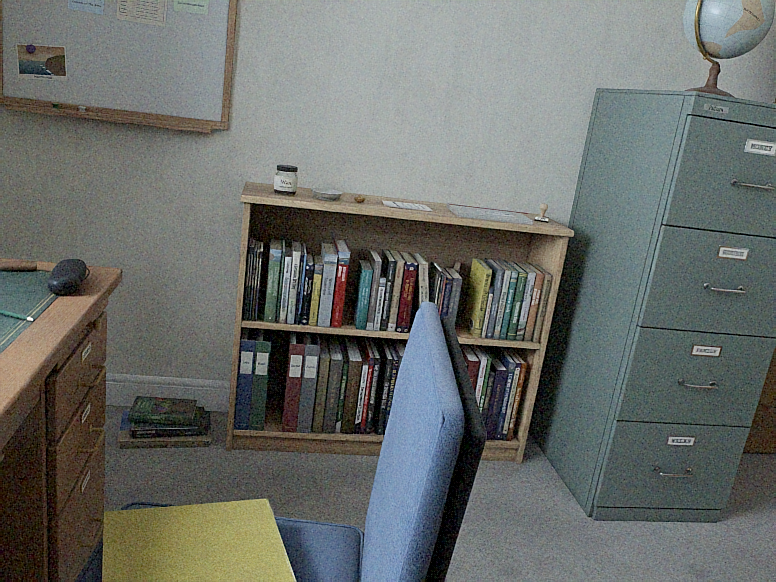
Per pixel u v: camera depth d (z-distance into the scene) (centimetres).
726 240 195.5
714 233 194.3
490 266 234.1
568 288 248.5
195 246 237.5
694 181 188.8
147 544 102.3
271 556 103.6
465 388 82.7
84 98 217.2
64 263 140.8
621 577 192.2
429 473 71.8
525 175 247.4
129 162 226.3
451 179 243.9
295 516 199.8
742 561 206.8
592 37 236.5
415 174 241.5
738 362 208.3
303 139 232.4
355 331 223.8
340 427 235.0
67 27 210.5
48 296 132.0
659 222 193.7
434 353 87.1
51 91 215.2
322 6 221.0
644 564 199.3
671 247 193.6
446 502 77.5
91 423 148.0
